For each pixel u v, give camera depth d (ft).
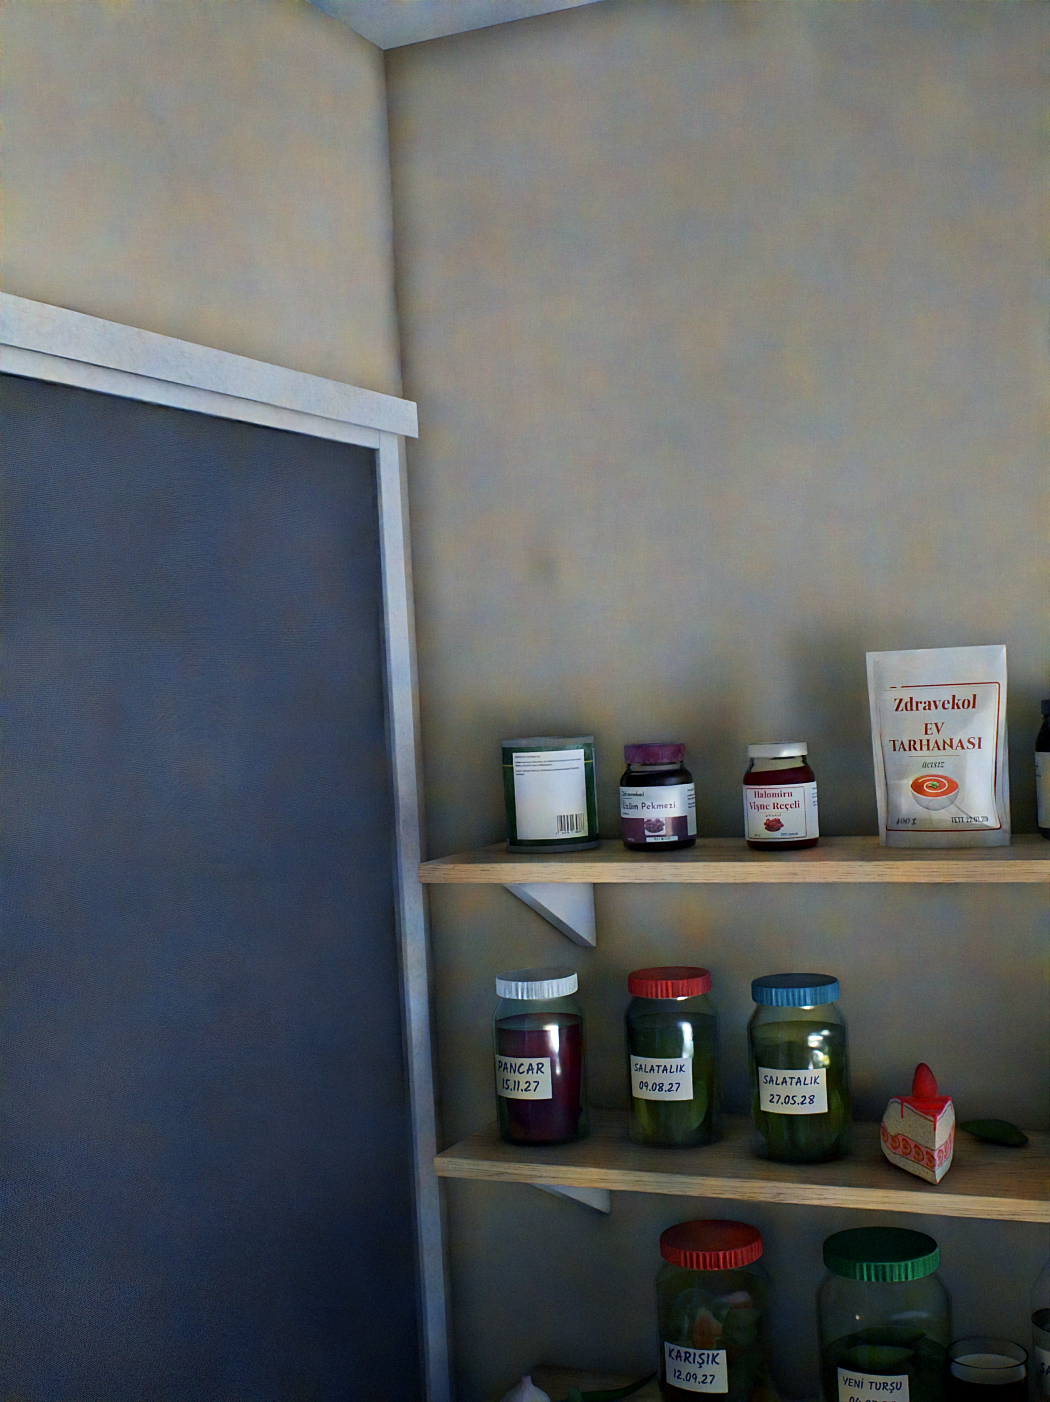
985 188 5.664
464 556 6.483
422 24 6.325
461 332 6.459
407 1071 6.199
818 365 5.909
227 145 5.547
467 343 6.450
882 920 5.879
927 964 5.821
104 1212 4.627
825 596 5.925
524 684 6.398
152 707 4.919
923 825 5.398
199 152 5.401
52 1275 4.544
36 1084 4.403
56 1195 4.573
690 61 6.062
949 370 5.730
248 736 5.360
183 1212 5.077
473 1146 5.869
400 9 6.173
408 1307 6.128
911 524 5.797
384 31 6.372
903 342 5.789
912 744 5.410
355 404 5.987
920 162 5.747
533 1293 6.461
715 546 6.080
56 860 4.512
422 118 6.497
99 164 4.939
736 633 6.058
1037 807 5.658
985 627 5.708
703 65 6.043
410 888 6.234
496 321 6.399
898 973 5.862
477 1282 6.556
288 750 5.717
